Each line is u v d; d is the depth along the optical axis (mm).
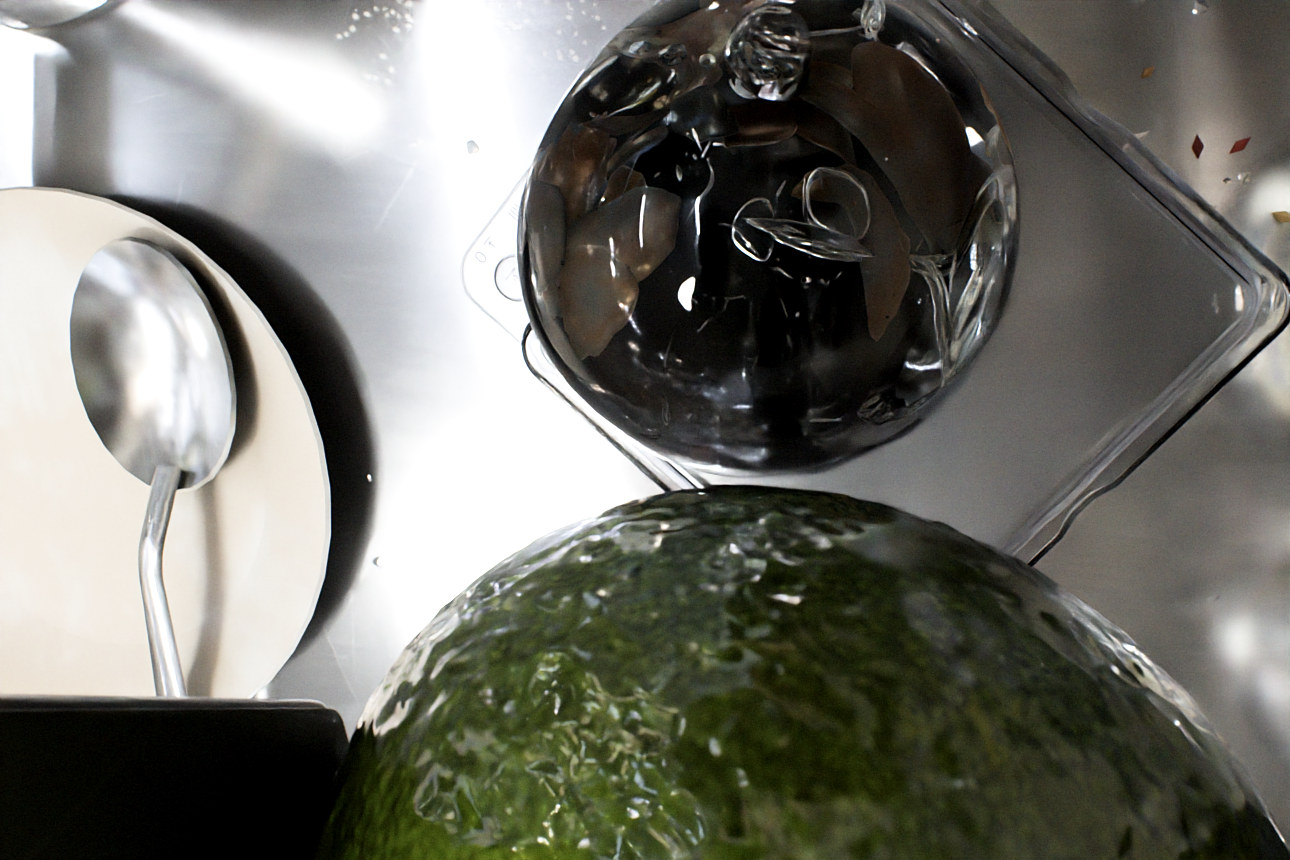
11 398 218
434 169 196
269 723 59
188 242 193
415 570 216
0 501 225
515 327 192
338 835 52
